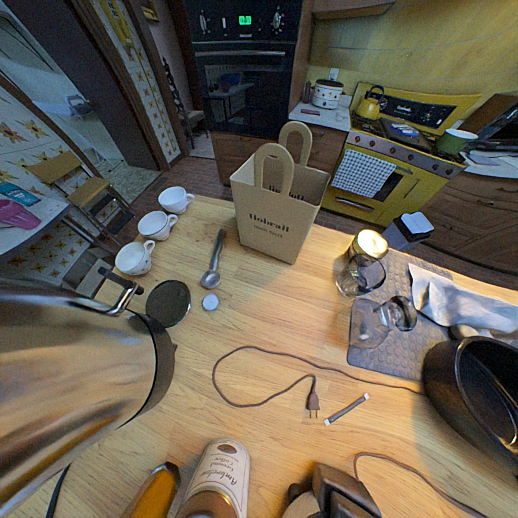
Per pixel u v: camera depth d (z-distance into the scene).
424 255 1.516
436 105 0.937
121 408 0.152
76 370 0.108
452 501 0.206
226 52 0.743
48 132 0.904
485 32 0.772
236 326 0.352
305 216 0.268
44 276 1.091
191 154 2.403
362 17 0.805
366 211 1.491
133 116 1.473
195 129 2.777
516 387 0.259
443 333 0.326
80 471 0.217
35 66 1.537
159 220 0.463
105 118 1.608
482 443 0.204
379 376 0.296
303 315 0.364
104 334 0.154
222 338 0.339
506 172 0.783
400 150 0.929
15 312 0.088
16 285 0.099
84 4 0.937
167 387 0.257
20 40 1.407
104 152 2.410
